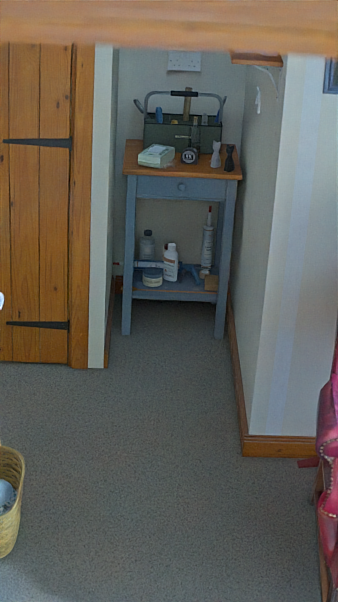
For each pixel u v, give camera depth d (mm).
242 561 3184
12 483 3390
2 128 3743
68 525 3310
